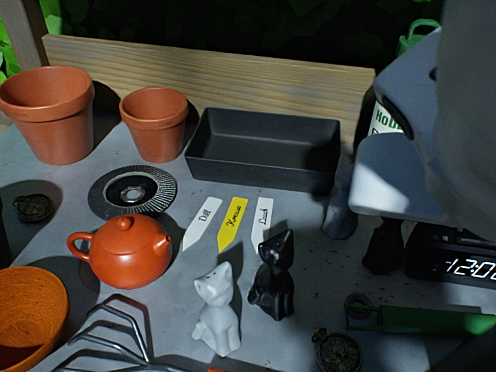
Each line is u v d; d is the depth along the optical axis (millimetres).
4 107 588
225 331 420
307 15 747
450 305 491
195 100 730
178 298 491
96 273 477
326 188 613
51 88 683
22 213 571
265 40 792
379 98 255
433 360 442
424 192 263
